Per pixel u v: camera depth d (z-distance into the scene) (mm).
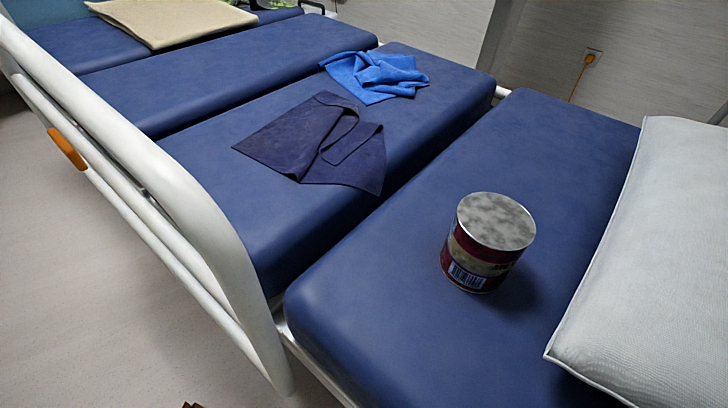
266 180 563
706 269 322
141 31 934
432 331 395
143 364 967
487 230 380
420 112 748
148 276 1166
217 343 1020
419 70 904
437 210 535
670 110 1692
